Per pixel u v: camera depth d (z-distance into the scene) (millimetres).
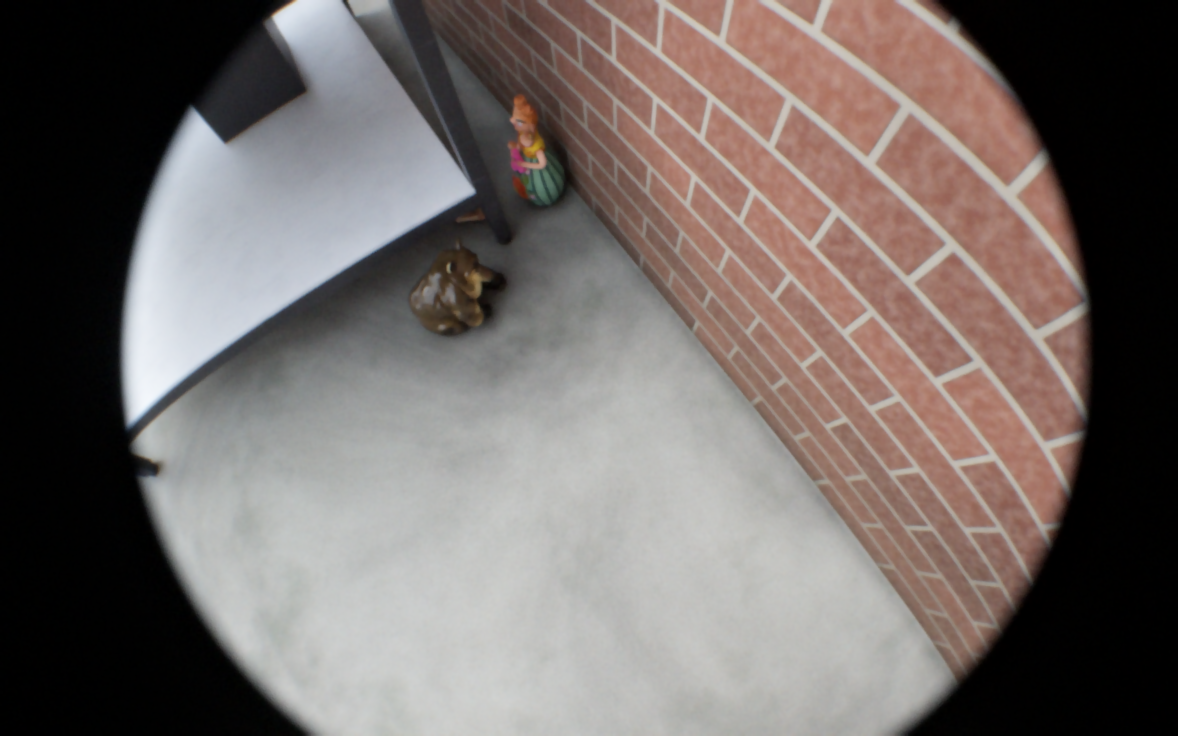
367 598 876
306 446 996
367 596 877
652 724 780
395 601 873
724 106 517
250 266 903
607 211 1090
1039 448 369
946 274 381
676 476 948
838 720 759
